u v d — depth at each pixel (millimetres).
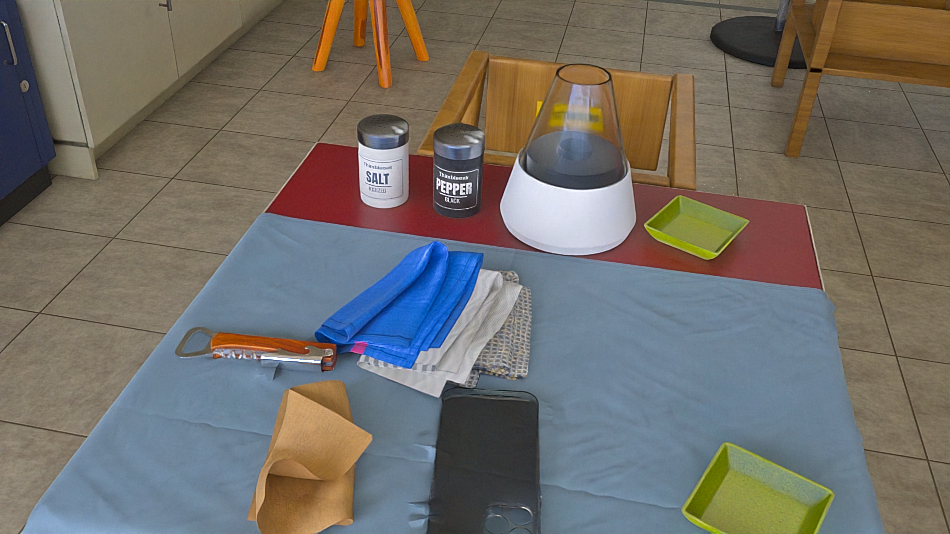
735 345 810
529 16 3715
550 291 867
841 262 2272
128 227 2277
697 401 747
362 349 762
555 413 726
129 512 629
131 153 2602
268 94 2977
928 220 2463
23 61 2190
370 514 636
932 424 1796
